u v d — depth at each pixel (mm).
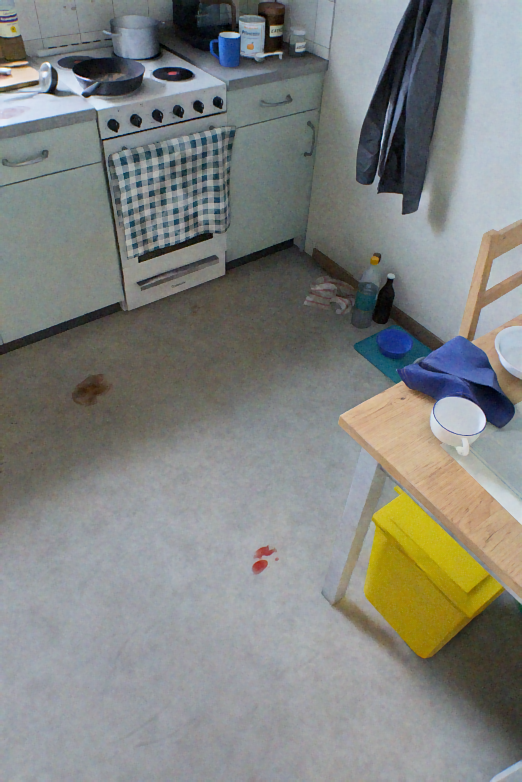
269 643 1520
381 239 2372
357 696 1438
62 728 1364
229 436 2003
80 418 2033
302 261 2776
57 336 2329
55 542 1697
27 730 1358
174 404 2097
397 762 1343
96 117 1817
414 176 1984
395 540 1305
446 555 1276
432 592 1281
